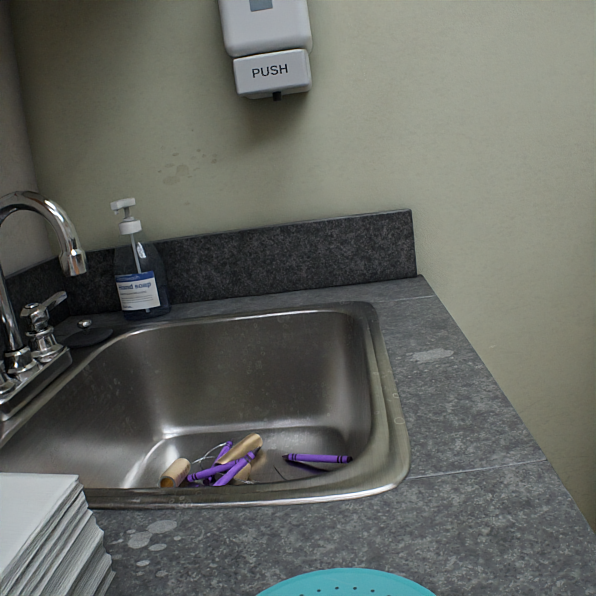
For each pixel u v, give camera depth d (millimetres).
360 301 653
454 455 313
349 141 713
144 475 591
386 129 705
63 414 498
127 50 693
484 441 322
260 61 595
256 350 666
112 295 774
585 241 728
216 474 529
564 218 721
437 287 762
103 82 707
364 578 222
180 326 668
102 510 300
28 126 731
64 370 549
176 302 770
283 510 285
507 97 680
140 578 240
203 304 752
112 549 264
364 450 331
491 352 785
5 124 674
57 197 759
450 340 496
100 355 601
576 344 773
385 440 340
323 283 749
